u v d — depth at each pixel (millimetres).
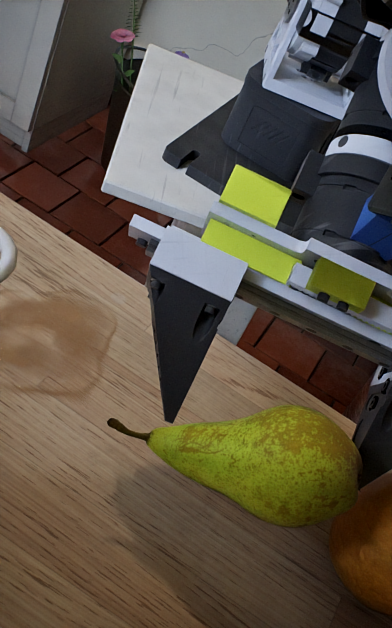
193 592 393
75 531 393
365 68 422
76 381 460
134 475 429
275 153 719
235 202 390
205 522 425
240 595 402
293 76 701
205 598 393
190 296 388
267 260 400
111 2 2139
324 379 2002
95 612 368
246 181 392
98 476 420
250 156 729
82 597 370
